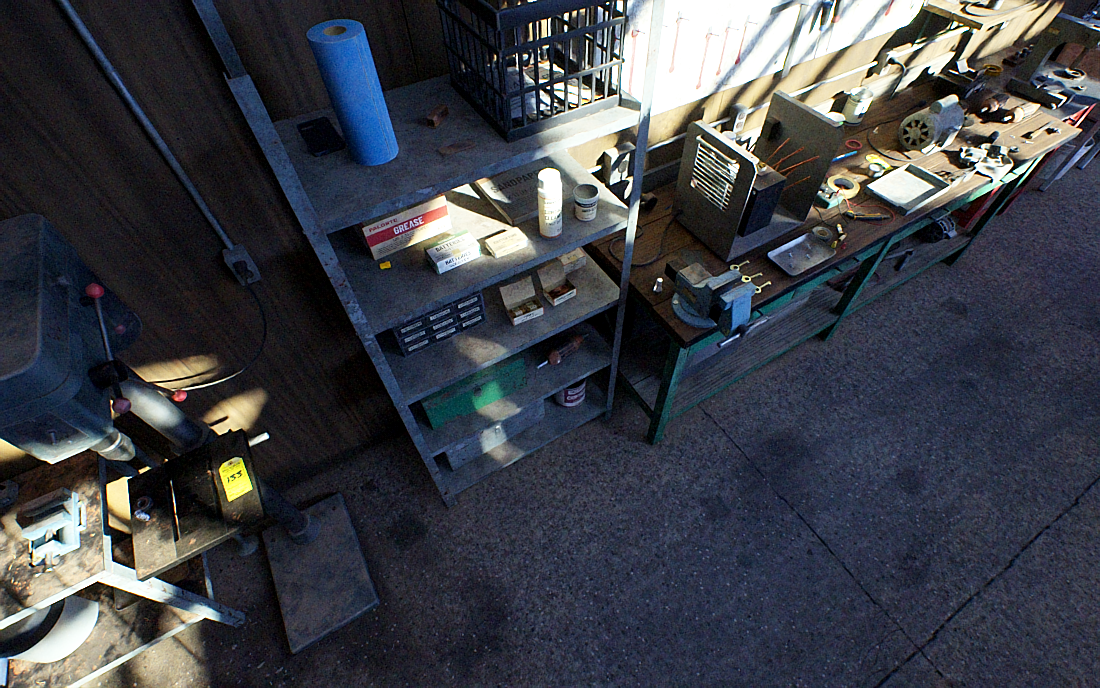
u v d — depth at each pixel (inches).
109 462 65.96
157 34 42.46
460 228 61.41
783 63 83.85
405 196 44.07
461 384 73.20
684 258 77.55
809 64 88.90
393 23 51.02
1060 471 93.85
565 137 48.89
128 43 41.91
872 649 77.24
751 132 91.91
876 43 94.89
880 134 98.14
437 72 56.53
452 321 67.35
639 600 81.67
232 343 66.24
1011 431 98.84
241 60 46.61
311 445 88.18
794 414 101.64
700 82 77.01
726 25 72.22
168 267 55.59
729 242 73.92
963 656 76.56
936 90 106.93
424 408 72.43
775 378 106.83
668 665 76.30
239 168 52.62
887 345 111.66
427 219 58.64
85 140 44.66
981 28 87.64
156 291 56.66
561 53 57.34
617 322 77.51
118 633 71.00
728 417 101.41
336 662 77.03
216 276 59.08
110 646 70.06
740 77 80.80
